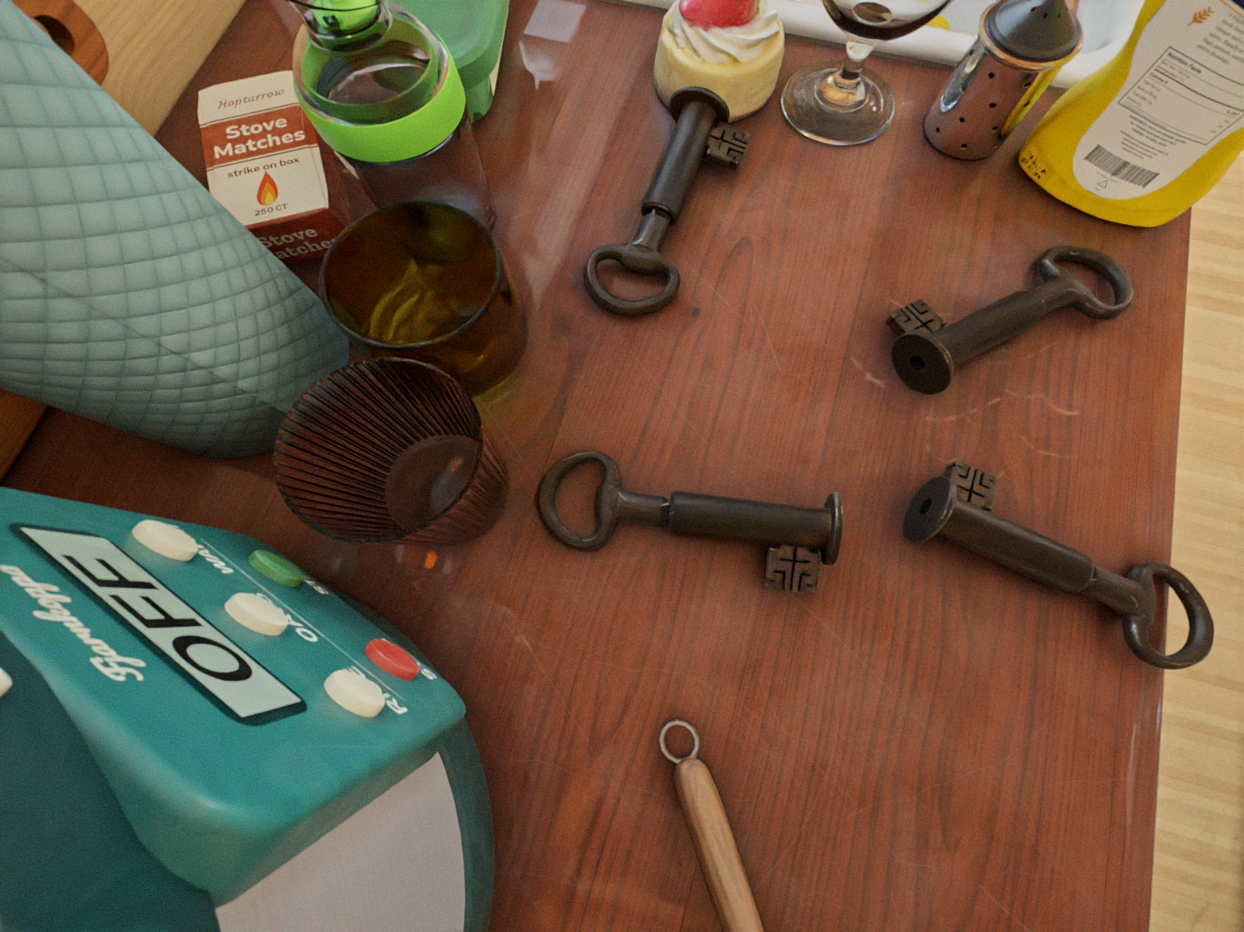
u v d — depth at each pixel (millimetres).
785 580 285
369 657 209
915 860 267
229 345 249
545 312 346
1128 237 359
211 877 103
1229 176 1469
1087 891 263
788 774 277
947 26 580
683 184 346
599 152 378
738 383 333
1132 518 310
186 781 103
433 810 202
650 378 334
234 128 340
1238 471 1255
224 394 264
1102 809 272
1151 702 285
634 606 298
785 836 269
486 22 335
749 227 362
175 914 96
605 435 324
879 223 362
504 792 275
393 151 260
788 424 326
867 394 331
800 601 299
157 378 234
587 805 273
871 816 272
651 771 277
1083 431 324
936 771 277
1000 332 315
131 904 91
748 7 340
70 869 86
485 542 308
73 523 160
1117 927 259
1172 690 1133
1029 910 261
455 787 223
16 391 222
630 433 324
